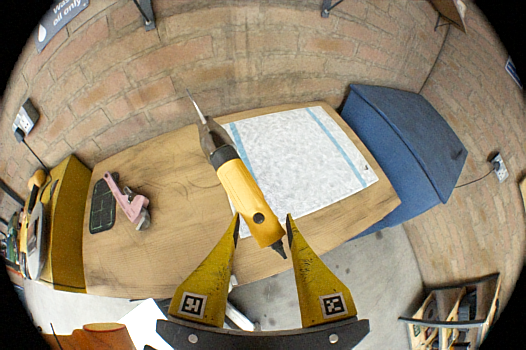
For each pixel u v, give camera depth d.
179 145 0.388
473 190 0.359
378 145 0.424
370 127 0.434
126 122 0.325
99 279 0.181
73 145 0.249
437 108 0.531
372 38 0.314
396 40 0.311
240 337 0.056
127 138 0.368
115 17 0.097
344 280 0.862
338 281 0.095
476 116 0.251
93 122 0.255
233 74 0.357
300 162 0.362
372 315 0.683
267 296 0.823
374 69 0.440
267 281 0.877
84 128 0.245
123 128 0.333
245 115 0.452
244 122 0.429
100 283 0.177
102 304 0.547
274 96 0.464
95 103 0.223
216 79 0.353
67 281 0.110
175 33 0.209
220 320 0.076
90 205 0.275
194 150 0.379
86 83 0.166
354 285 0.835
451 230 0.535
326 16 0.246
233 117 0.447
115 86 0.230
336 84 0.480
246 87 0.405
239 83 0.386
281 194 0.319
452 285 0.393
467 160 0.393
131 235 0.256
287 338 0.056
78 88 0.157
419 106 0.462
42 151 0.148
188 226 0.282
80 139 0.257
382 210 0.307
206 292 0.086
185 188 0.324
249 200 0.182
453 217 0.527
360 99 0.431
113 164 0.352
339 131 0.428
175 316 0.068
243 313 0.754
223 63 0.321
